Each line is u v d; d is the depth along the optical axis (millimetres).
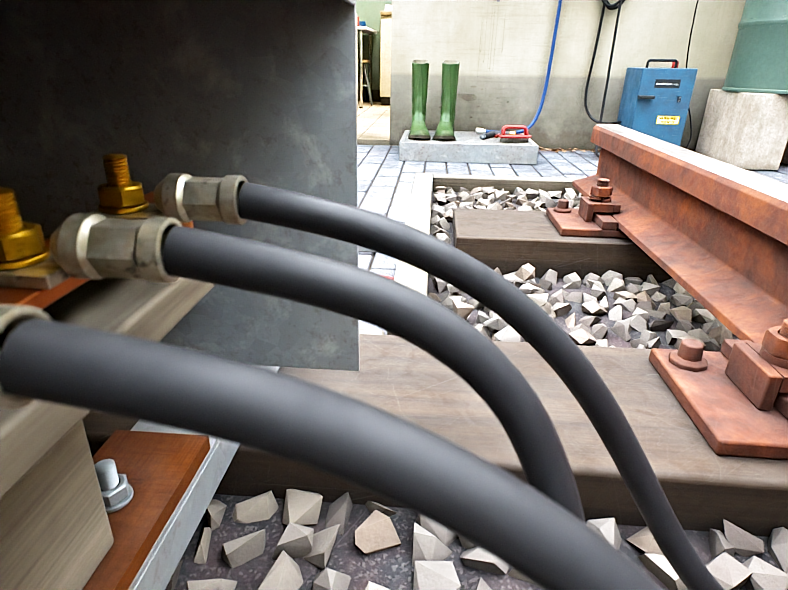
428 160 2664
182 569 411
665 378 557
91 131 426
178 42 394
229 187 219
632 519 454
